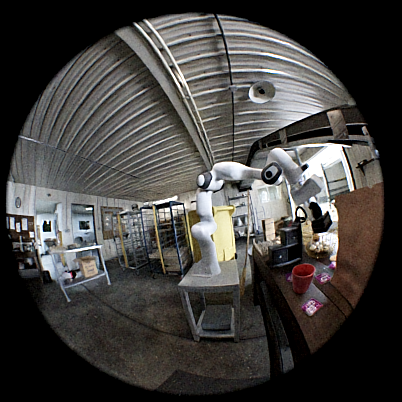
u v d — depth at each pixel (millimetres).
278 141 1484
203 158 2412
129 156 1848
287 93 677
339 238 172
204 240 728
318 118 279
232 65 506
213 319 659
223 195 5025
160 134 1511
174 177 3366
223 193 5031
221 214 2295
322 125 277
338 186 3073
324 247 366
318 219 290
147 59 355
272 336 259
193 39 222
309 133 701
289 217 3720
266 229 3081
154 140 1617
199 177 693
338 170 3031
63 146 811
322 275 228
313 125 356
